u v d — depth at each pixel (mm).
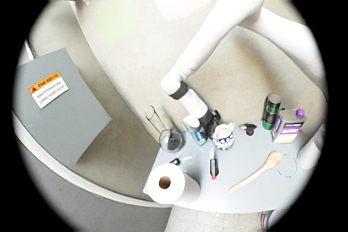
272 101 254
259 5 68
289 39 72
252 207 137
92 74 441
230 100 404
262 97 330
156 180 225
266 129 331
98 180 325
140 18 286
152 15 271
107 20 303
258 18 109
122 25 315
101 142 424
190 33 288
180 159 479
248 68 290
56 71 207
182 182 194
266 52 220
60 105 222
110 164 426
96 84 462
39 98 143
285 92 259
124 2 241
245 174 254
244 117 432
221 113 465
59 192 133
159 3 234
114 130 521
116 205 332
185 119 375
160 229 472
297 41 57
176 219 605
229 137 346
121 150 524
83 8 251
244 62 283
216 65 333
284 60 195
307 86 172
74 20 284
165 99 518
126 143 574
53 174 150
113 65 471
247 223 282
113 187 378
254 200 153
